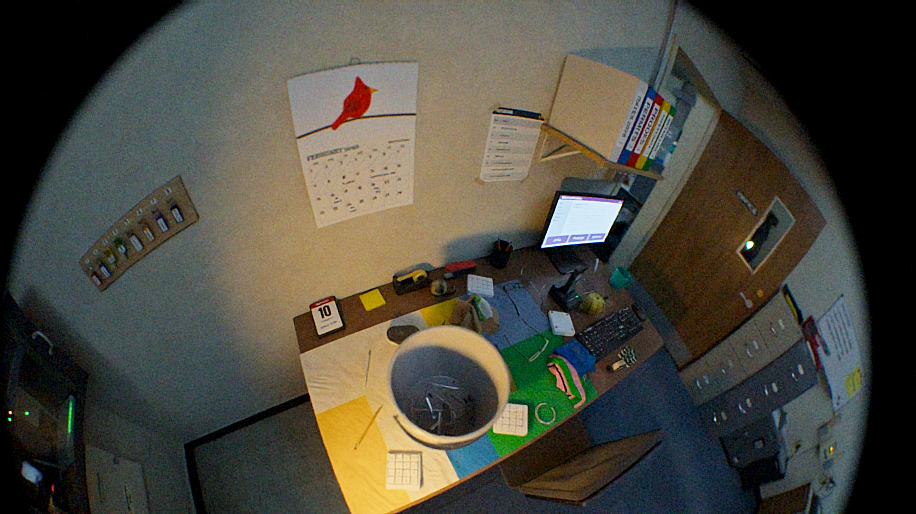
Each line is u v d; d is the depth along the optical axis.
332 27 0.216
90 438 0.419
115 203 0.225
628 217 2.408
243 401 1.198
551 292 1.053
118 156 0.148
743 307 1.079
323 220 0.661
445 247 1.005
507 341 0.949
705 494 1.327
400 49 0.323
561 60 0.399
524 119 0.599
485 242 1.076
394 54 0.332
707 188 0.987
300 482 1.309
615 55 0.347
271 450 1.368
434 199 0.784
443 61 0.380
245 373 1.037
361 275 0.935
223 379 0.983
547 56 0.388
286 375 1.215
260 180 0.473
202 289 0.610
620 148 0.490
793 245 0.449
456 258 1.090
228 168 0.396
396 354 0.617
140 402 0.732
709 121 0.621
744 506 1.198
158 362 0.677
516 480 0.994
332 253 0.790
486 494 1.371
